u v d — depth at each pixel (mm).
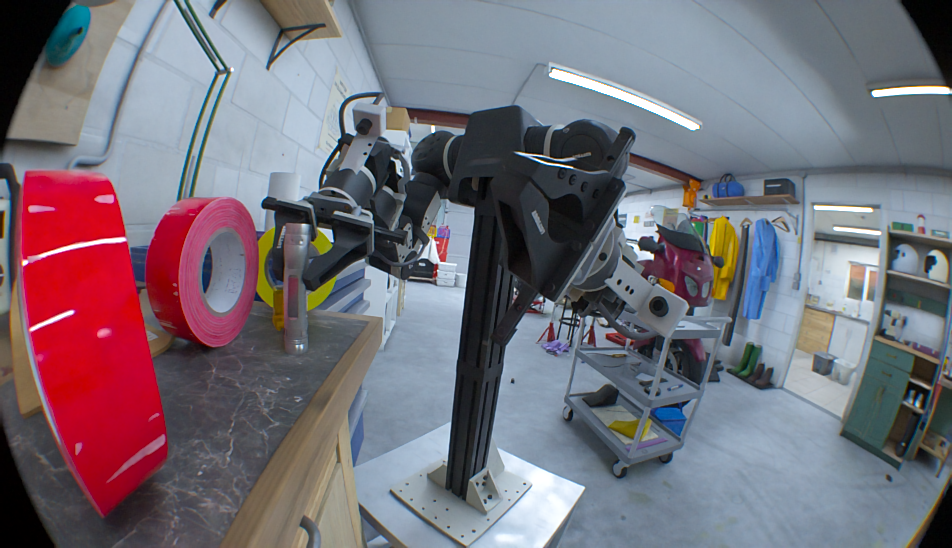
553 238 177
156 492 62
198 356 195
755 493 953
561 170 139
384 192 416
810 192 1954
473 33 1618
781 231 2415
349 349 297
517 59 1906
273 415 160
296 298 248
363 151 318
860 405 1028
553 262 178
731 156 2570
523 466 723
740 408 1924
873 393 919
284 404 176
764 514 788
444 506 545
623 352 1824
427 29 1584
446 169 537
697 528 846
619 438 1374
